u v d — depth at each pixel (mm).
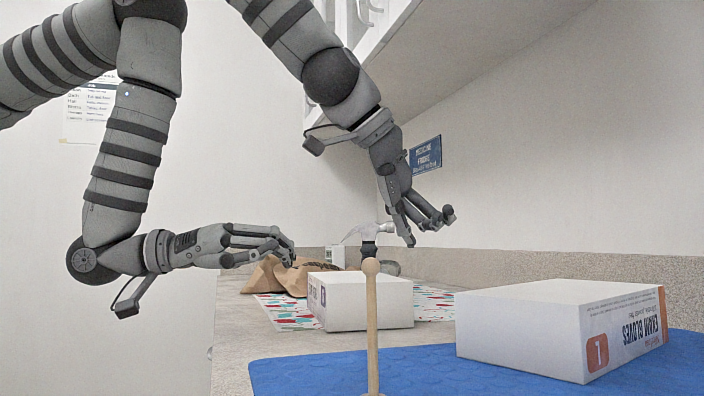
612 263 736
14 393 1535
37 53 679
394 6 886
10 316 1550
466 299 471
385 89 1274
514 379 402
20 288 1565
